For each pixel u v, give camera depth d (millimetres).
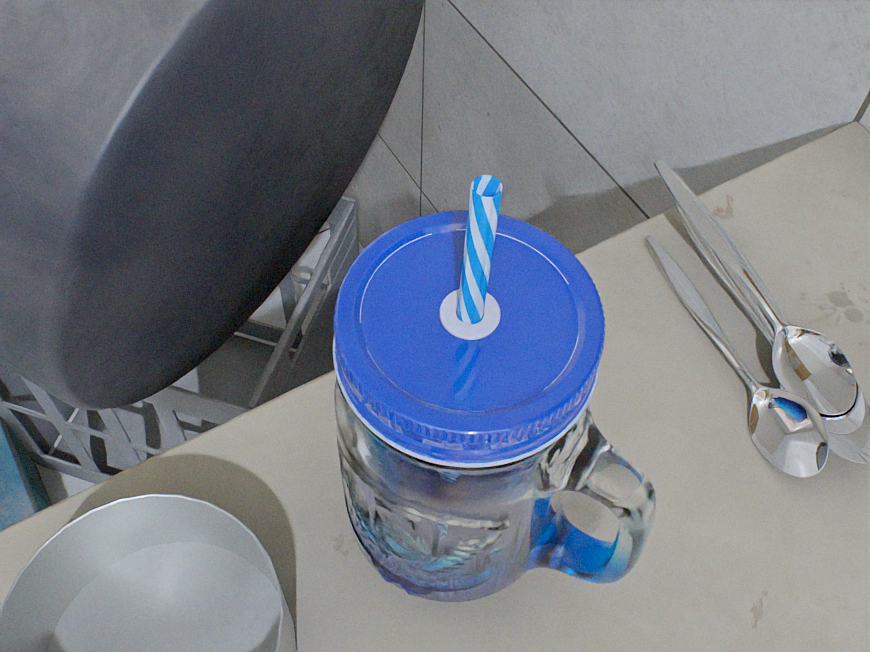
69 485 1217
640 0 612
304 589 346
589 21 672
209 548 352
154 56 539
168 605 339
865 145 482
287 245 943
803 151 478
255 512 362
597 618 343
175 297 756
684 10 579
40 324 606
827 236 447
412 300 250
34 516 359
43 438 1208
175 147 600
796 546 361
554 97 759
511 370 238
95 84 541
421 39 937
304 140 805
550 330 245
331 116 829
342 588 347
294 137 779
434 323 246
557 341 244
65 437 1097
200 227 715
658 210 696
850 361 408
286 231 913
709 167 622
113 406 779
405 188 1165
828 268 437
